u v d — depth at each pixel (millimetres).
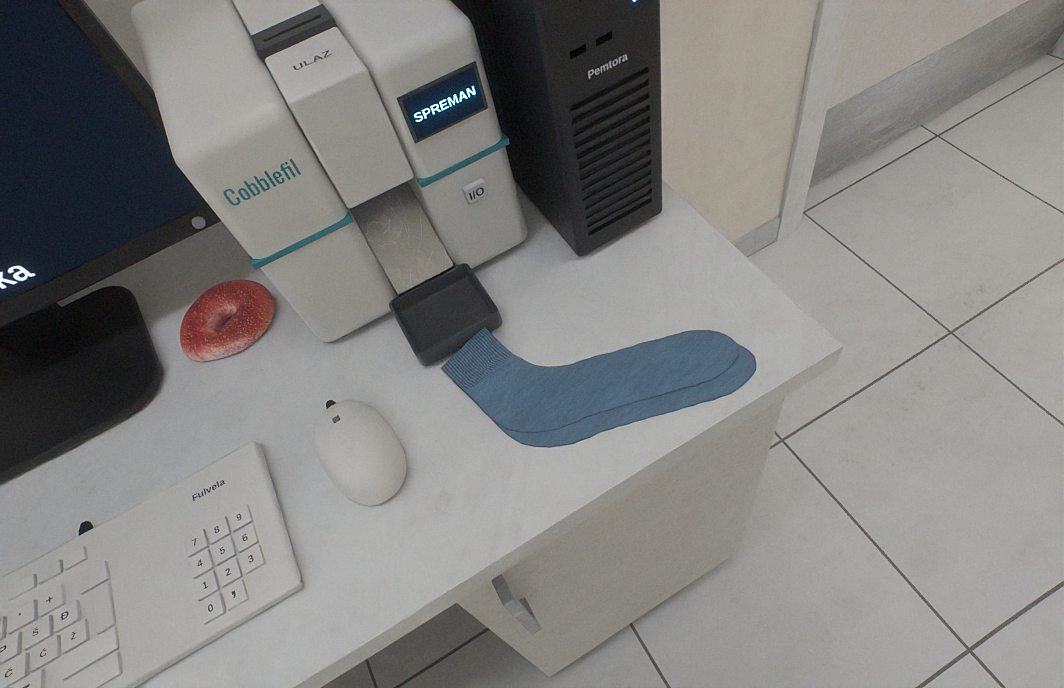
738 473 744
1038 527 1110
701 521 813
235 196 453
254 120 427
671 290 584
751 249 1522
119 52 475
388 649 1171
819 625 1082
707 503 768
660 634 1113
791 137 1309
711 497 758
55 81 468
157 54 494
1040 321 1326
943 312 1374
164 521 516
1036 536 1103
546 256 632
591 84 478
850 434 1257
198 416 589
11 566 533
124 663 461
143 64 660
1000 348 1307
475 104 496
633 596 913
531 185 636
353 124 461
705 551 946
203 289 682
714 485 730
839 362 1347
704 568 1029
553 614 765
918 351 1333
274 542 494
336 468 500
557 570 657
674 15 953
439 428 541
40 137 485
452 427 540
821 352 524
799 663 1055
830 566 1130
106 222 544
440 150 511
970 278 1410
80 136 495
